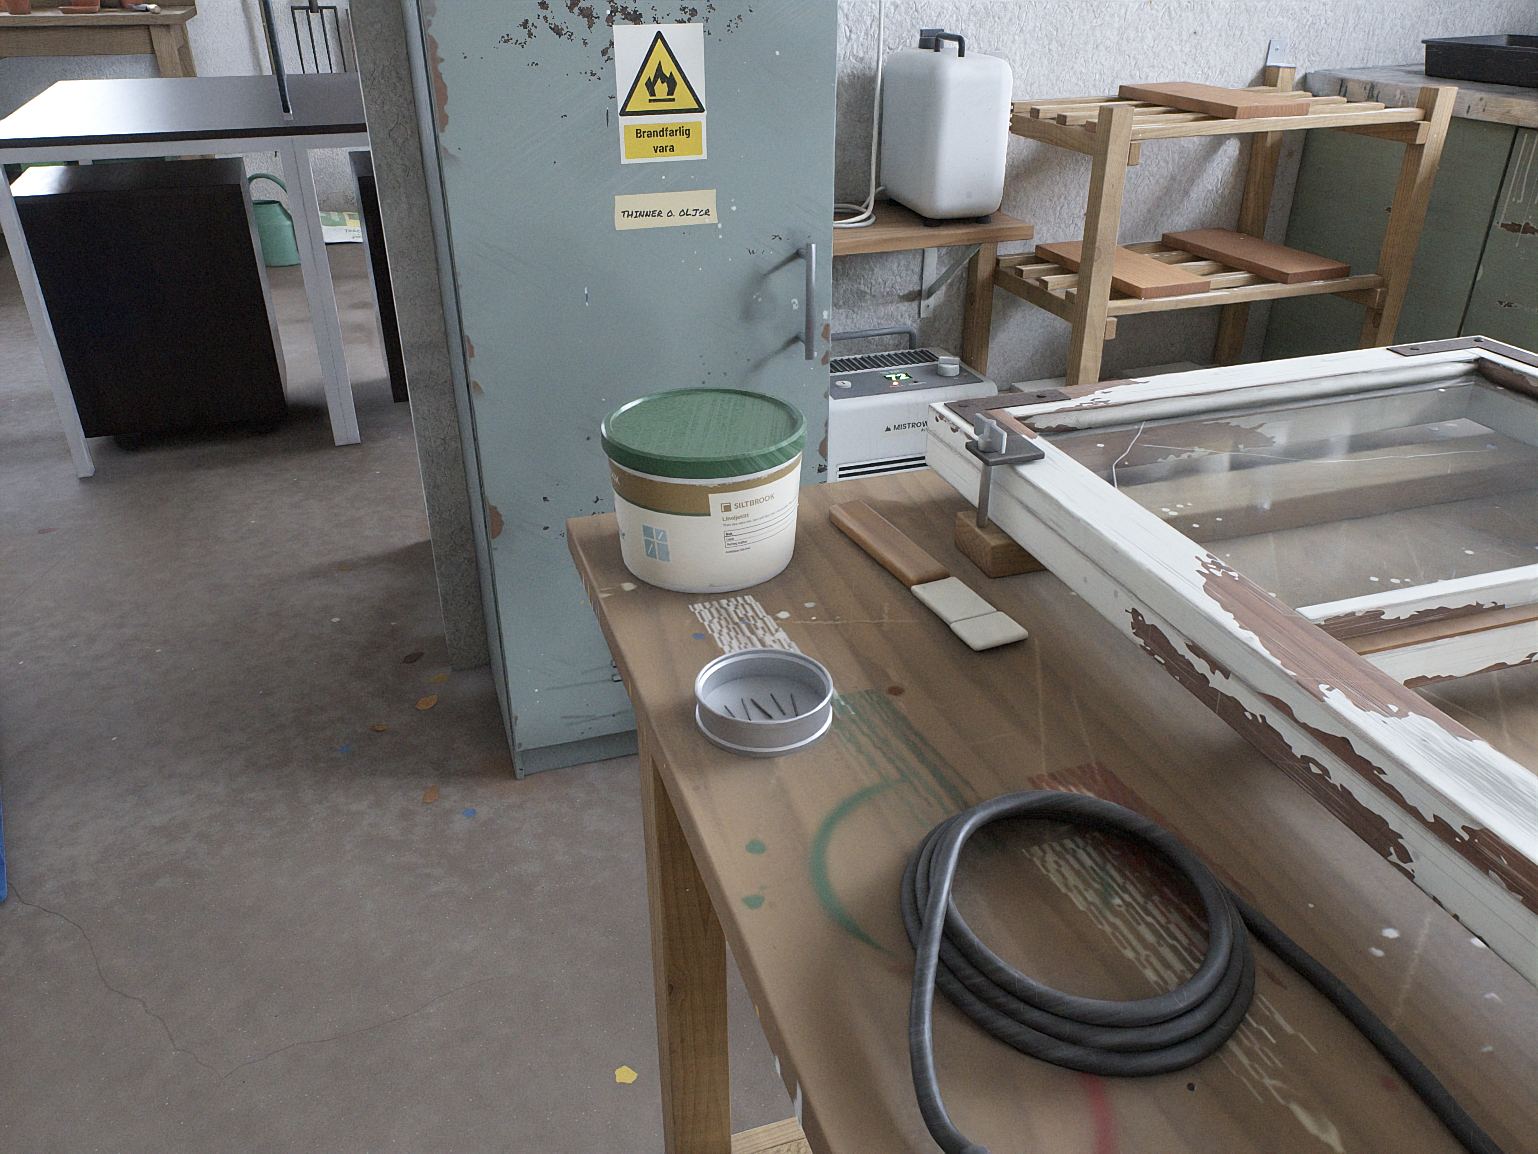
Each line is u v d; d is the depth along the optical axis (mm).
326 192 5465
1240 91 1813
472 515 1871
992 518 669
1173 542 559
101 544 2510
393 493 2731
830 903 438
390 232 1720
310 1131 1273
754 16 1395
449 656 2065
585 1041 1371
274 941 1513
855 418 1809
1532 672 573
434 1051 1361
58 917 1555
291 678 2049
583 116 1386
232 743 1885
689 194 1462
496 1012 1409
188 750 1870
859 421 1814
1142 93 1862
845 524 701
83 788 1789
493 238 1415
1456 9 2094
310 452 2953
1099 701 553
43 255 2677
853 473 1851
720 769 510
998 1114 360
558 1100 1303
